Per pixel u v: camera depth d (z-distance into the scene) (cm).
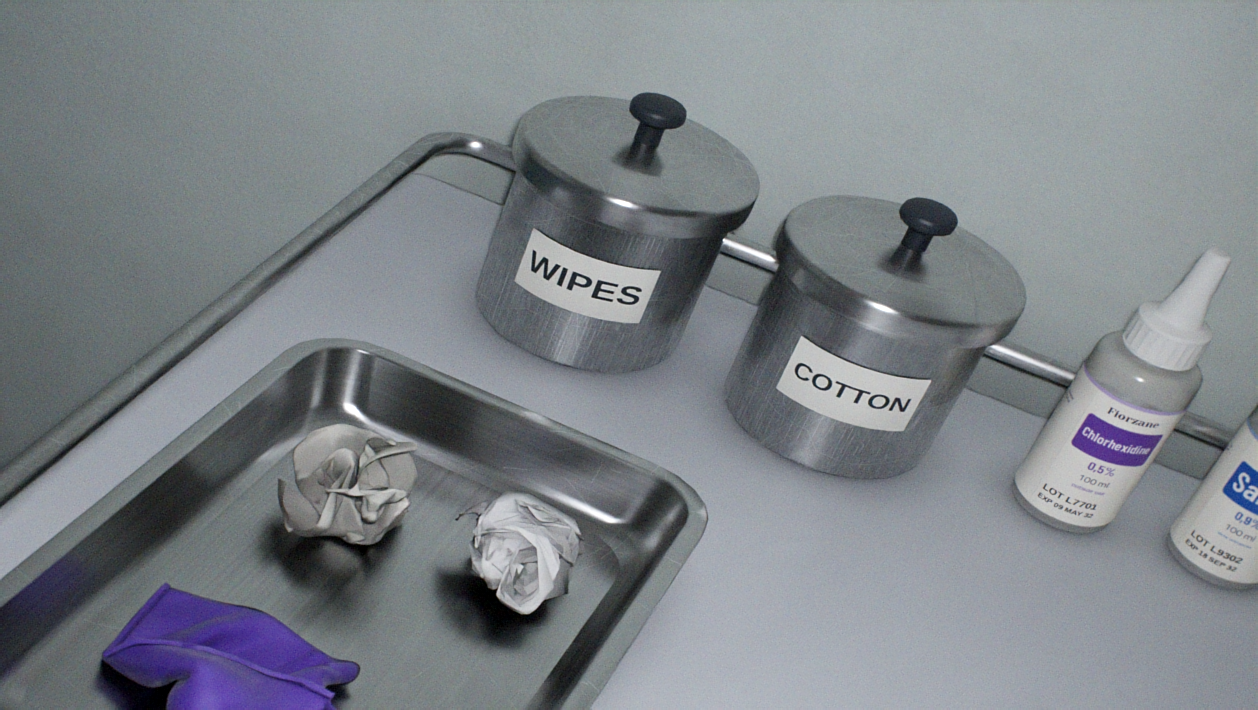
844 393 70.1
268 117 90.0
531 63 84.1
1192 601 72.3
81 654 53.7
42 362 103.0
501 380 72.1
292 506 61.5
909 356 68.9
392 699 55.6
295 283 73.9
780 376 71.4
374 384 66.2
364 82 87.3
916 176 81.1
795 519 69.7
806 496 71.1
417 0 84.2
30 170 96.2
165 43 89.6
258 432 63.0
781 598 65.4
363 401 66.6
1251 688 68.5
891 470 73.1
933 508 72.8
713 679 60.8
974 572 69.9
